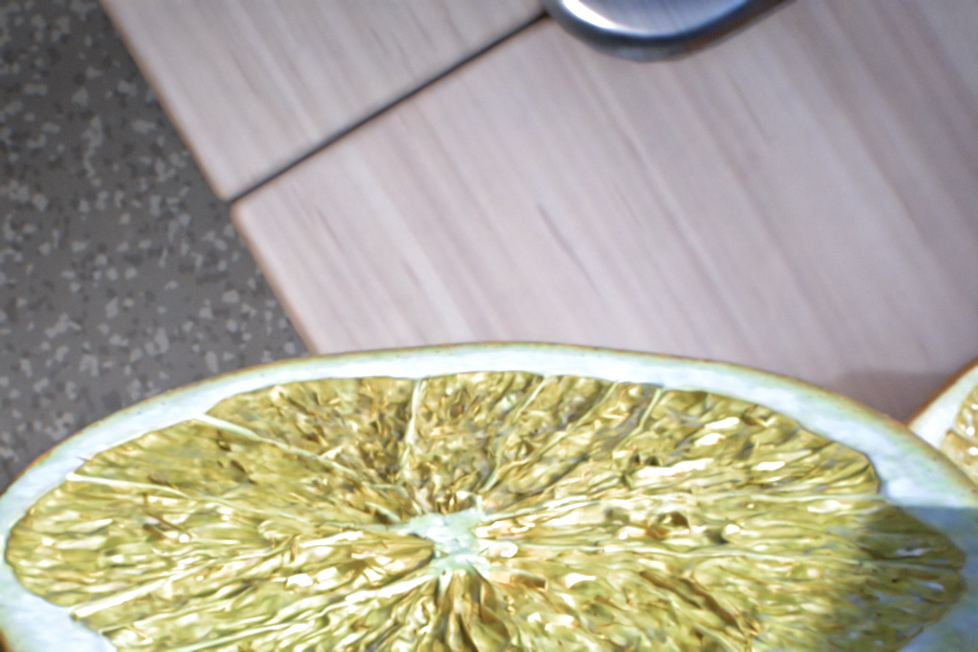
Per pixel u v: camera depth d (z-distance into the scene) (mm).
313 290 392
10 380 1314
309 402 182
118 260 1302
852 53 381
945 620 149
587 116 385
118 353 1308
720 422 177
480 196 388
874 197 384
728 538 161
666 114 385
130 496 168
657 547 159
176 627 151
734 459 173
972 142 382
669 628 150
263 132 389
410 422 177
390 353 188
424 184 389
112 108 1291
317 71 387
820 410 178
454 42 385
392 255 390
